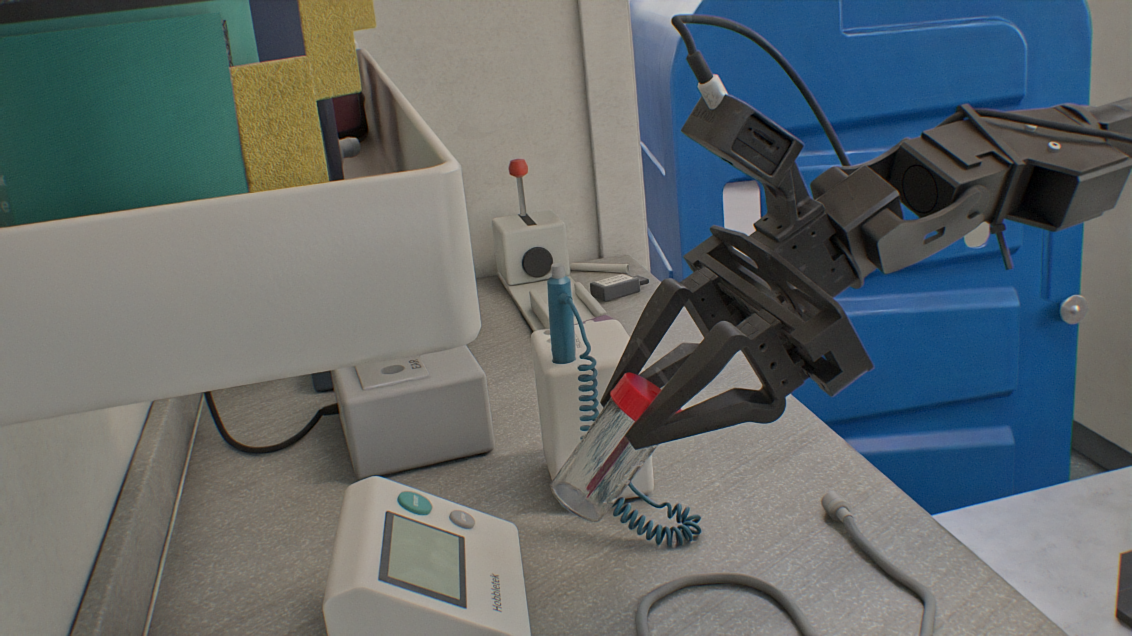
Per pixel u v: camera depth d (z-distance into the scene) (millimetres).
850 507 757
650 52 1694
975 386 1635
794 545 717
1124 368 2352
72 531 631
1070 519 1000
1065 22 1498
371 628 573
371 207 244
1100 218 2352
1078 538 968
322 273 245
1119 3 2185
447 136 1354
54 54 231
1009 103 1520
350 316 249
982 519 1016
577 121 1390
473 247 1403
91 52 233
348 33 393
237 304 242
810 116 1488
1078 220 579
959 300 1600
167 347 241
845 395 1621
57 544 599
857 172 550
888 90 1486
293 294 245
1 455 534
